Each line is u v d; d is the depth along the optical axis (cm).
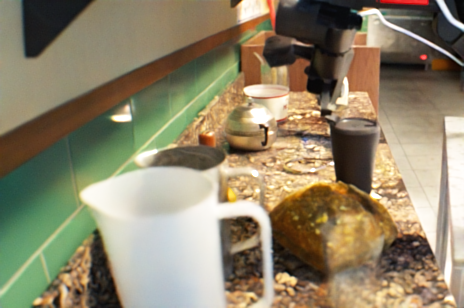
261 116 100.7
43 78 40.7
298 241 59.1
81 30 49.0
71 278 40.0
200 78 108.6
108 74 57.4
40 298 34.8
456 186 89.1
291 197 64.4
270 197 79.3
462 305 66.2
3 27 33.2
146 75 70.3
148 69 71.2
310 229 58.4
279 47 68.2
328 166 94.5
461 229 72.2
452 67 778.3
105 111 56.4
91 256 45.2
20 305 32.9
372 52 168.2
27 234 36.1
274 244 64.2
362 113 138.6
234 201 73.6
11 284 32.1
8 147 33.2
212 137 84.1
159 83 78.9
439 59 766.2
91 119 50.7
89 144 51.4
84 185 49.5
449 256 223.6
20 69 36.3
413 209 78.5
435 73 744.1
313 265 58.0
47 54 41.4
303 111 137.3
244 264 58.3
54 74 43.0
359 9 108.3
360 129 79.4
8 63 34.3
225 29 136.2
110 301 46.0
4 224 32.4
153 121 75.8
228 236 54.2
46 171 40.8
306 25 62.8
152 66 73.1
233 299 50.6
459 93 603.8
